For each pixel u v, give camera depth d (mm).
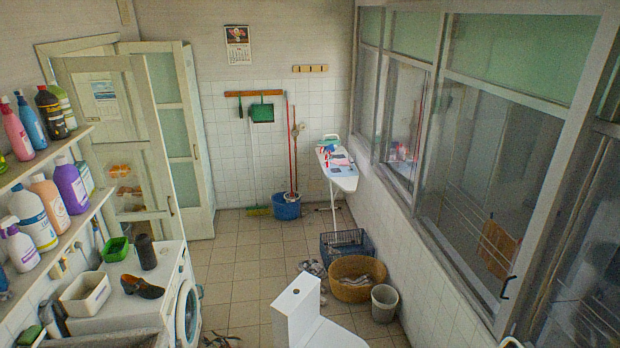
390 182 2703
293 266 3161
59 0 1897
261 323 2588
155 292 1759
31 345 1412
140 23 3075
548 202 1083
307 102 3636
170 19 3096
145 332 1566
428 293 2069
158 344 1509
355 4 3241
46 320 1554
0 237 1371
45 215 1423
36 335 1444
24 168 1303
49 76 1745
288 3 3178
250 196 4057
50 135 1572
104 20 2429
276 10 3190
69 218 1622
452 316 1797
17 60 1541
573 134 978
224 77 3396
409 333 2422
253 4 3139
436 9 1814
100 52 3132
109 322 1674
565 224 1101
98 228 2031
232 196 4022
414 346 2346
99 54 3139
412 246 2264
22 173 1263
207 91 3432
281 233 3630
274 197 3904
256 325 2571
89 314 1648
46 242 1430
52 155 1438
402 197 2473
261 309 2709
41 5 1737
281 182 4033
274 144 3800
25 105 1415
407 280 2392
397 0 2247
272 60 3389
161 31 3129
